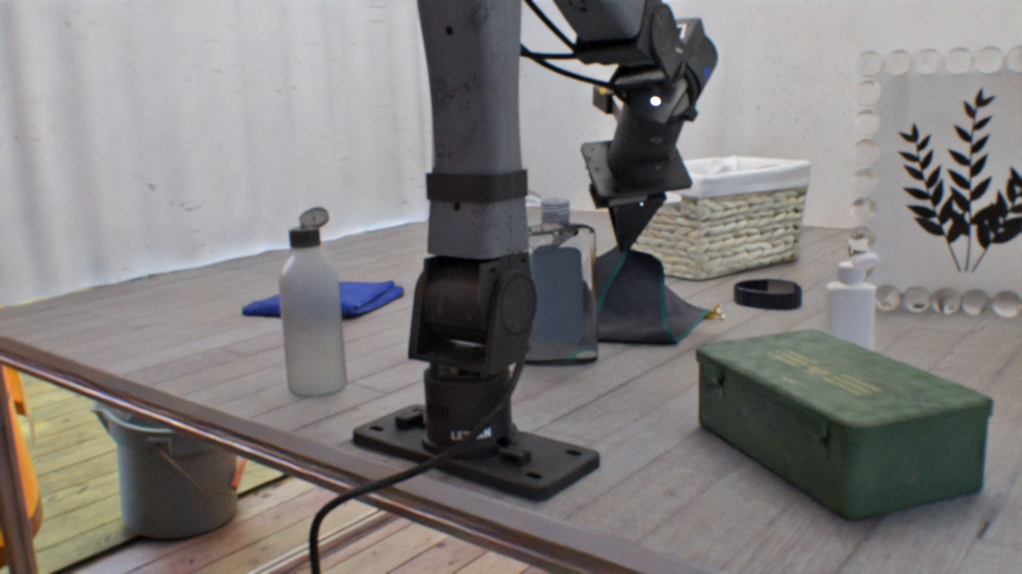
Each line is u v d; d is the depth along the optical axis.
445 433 0.662
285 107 1.584
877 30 1.495
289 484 2.466
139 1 1.367
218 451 2.169
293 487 2.446
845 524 0.561
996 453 0.651
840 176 1.573
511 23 0.632
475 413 0.655
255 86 1.548
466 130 0.642
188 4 1.427
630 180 0.928
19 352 1.075
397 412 0.757
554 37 1.890
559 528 0.585
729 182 1.208
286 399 0.831
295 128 1.620
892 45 1.484
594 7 0.758
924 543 0.533
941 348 0.898
